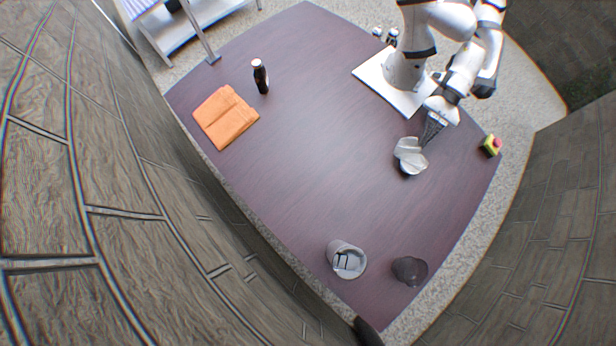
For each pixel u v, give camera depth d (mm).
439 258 571
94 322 124
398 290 555
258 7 1794
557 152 1015
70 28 351
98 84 467
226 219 949
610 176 405
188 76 726
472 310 958
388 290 556
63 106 246
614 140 413
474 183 620
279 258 1247
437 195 613
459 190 615
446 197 611
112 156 384
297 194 619
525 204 1156
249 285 613
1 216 66
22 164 113
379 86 681
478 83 447
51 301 87
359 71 695
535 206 1022
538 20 1279
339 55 730
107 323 140
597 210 441
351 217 604
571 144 857
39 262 96
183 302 306
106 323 138
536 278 661
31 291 70
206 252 543
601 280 270
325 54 732
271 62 725
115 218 285
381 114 672
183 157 1017
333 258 397
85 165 266
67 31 325
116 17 1659
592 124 649
